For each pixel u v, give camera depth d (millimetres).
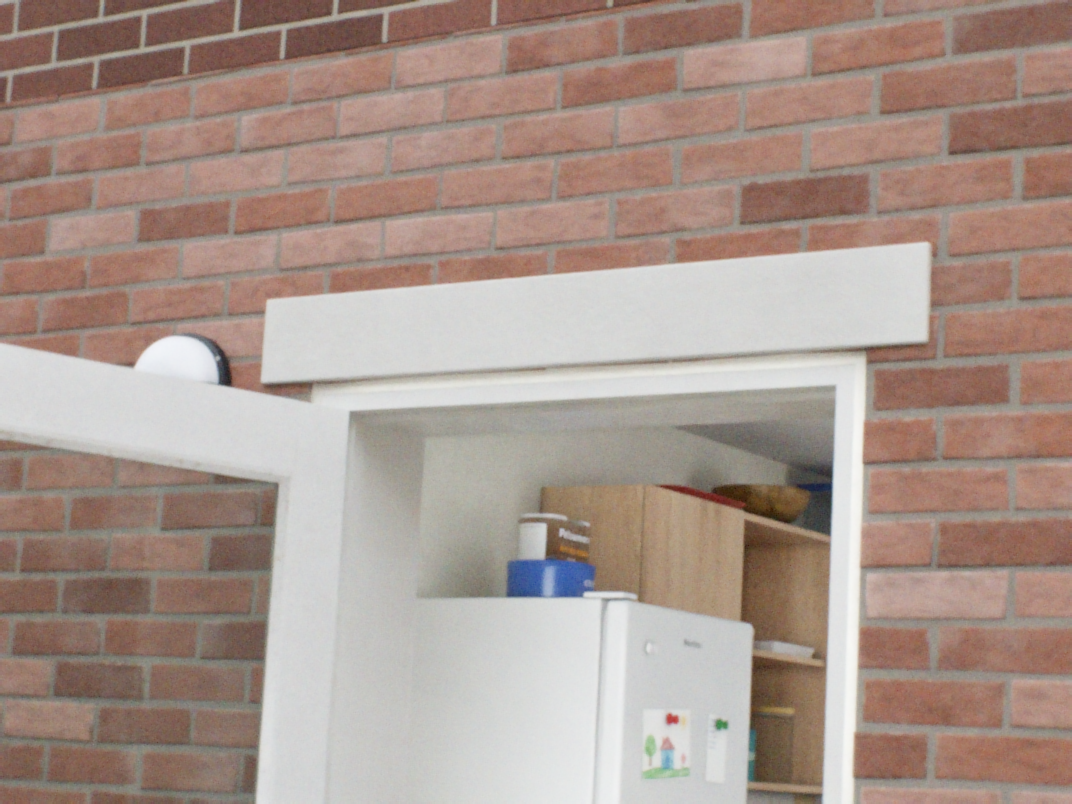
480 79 3849
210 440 3665
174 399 3624
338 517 3830
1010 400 3248
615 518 5689
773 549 6650
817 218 3463
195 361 3991
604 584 5673
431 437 5431
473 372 3754
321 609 3789
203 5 4215
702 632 5170
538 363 3672
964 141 3350
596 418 3830
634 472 6228
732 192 3548
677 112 3626
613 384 3616
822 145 3476
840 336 3393
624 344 3591
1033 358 3240
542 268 3713
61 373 3486
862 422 3374
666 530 5705
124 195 4244
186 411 3638
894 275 3362
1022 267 3269
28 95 4424
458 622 5114
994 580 3212
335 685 3861
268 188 4060
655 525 5660
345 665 3879
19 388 3433
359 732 3922
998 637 3196
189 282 4122
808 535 6425
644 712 4933
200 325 4088
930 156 3380
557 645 4966
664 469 6368
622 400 3641
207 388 3670
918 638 3260
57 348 4268
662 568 5679
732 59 3588
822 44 3505
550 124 3753
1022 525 3203
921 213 3372
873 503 3331
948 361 3309
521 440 5760
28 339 4313
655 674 4982
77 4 4394
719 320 3507
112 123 4293
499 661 5039
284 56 4088
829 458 6836
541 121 3763
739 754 5293
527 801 4940
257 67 4122
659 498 5683
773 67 3546
